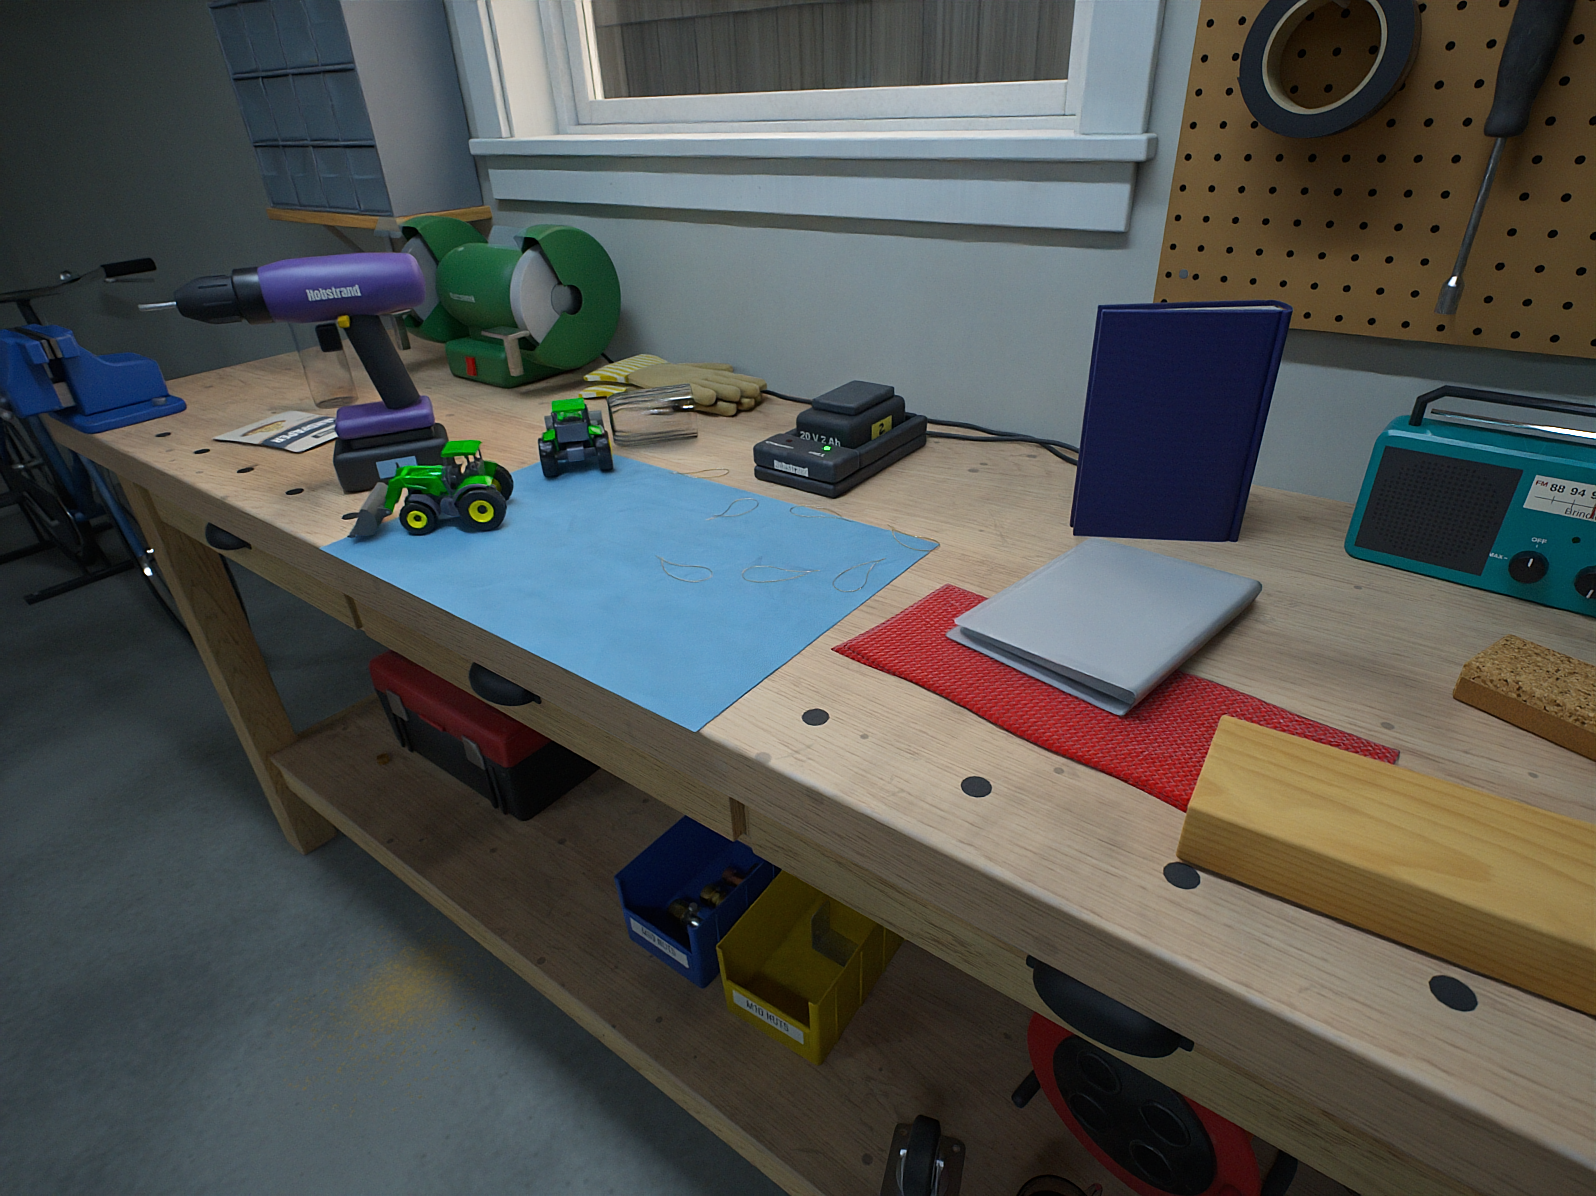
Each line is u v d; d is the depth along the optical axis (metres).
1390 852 0.417
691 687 0.621
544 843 1.388
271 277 0.853
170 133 1.998
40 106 2.386
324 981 1.469
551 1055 1.340
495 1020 1.394
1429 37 0.663
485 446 1.077
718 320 1.243
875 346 1.103
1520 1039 0.377
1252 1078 0.493
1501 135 0.637
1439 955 0.410
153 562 2.875
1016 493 0.895
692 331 1.282
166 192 2.142
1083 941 0.448
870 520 0.852
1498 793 0.504
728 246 1.176
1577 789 0.504
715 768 0.589
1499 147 0.645
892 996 1.132
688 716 0.593
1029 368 0.992
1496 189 0.676
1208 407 0.727
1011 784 0.525
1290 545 0.775
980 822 0.499
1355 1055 0.378
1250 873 0.446
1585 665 0.559
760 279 1.167
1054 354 0.968
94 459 1.218
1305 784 0.459
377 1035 1.379
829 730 0.576
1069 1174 0.940
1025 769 0.536
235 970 1.494
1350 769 0.467
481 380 1.307
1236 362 0.706
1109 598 0.679
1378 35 0.680
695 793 0.729
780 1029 1.056
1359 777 0.462
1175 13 0.770
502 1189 1.177
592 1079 1.305
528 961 1.200
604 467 0.974
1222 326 0.694
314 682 2.237
